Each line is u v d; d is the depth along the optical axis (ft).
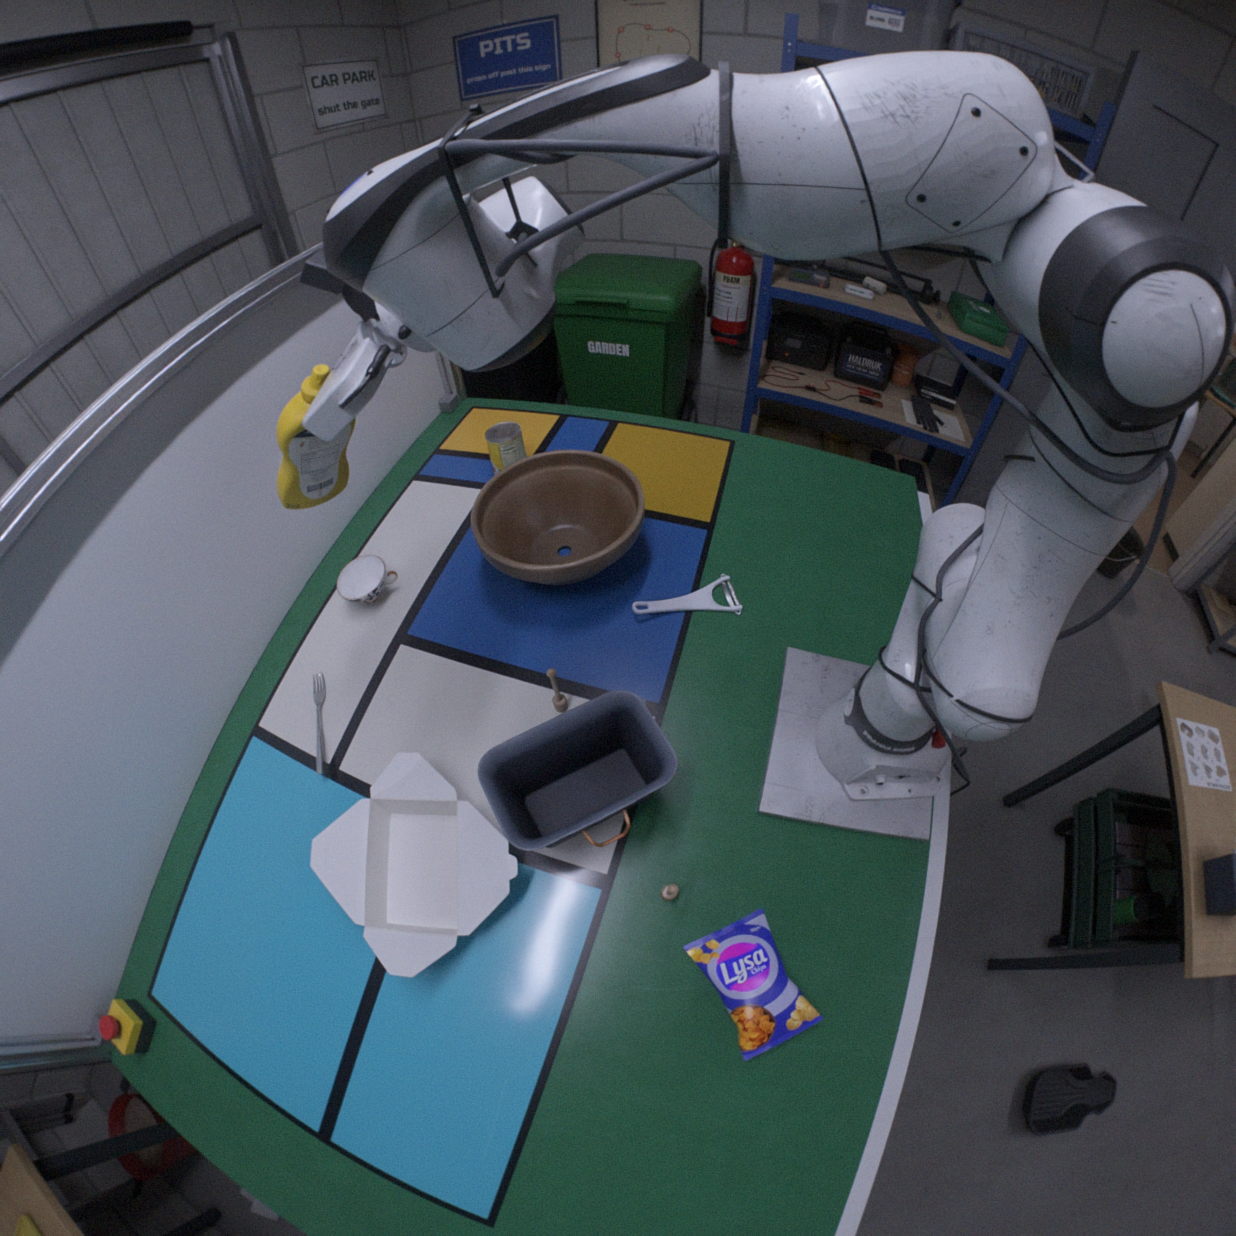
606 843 1.822
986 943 3.503
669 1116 1.394
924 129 0.391
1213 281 0.262
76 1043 0.979
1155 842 3.028
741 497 3.274
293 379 2.330
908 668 1.627
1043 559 0.927
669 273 4.788
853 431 6.926
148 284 2.464
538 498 3.023
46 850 1.135
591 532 3.053
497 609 2.801
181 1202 1.600
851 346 5.215
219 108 2.102
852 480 3.397
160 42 1.247
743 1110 1.392
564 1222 1.076
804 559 2.977
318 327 2.352
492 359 1.016
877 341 5.171
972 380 5.425
